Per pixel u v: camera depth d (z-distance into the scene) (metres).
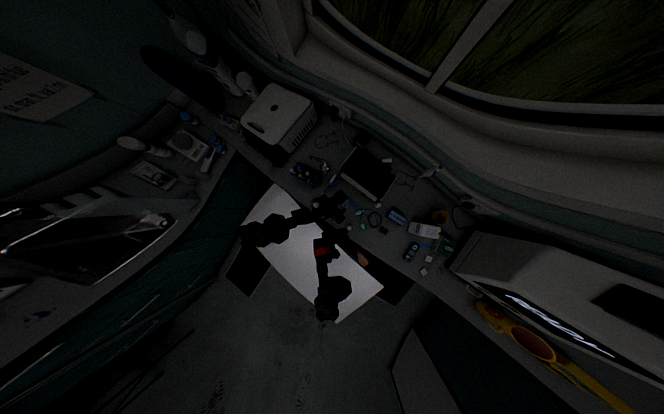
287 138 0.802
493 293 0.684
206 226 1.203
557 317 0.599
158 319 1.540
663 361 0.571
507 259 0.630
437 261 0.853
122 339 1.454
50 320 1.010
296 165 0.912
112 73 0.916
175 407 1.821
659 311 0.571
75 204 1.059
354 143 0.947
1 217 1.002
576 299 0.581
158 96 0.999
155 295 1.281
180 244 1.111
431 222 0.867
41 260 1.051
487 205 0.680
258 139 0.795
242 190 1.447
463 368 1.234
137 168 1.055
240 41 0.827
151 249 1.014
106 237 1.182
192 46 0.863
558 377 0.798
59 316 1.010
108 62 0.903
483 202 0.676
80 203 1.059
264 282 1.837
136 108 0.984
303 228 1.003
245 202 1.622
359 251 1.560
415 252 0.846
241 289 1.853
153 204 1.040
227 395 1.781
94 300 1.006
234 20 0.764
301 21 0.607
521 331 0.759
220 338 1.832
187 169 1.044
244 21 0.709
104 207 1.086
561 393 0.797
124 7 0.884
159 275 1.184
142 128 1.016
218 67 0.878
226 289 1.874
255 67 0.981
